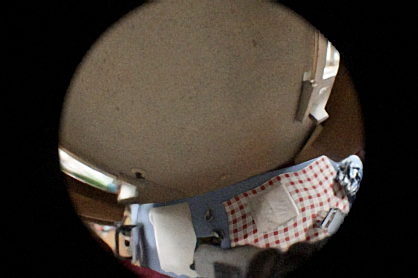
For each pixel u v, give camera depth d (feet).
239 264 0.187
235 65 0.580
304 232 0.418
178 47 0.423
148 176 1.536
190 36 0.386
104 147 0.804
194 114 0.839
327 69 0.911
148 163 1.234
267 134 1.321
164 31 0.323
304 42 0.390
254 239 0.588
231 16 0.308
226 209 0.867
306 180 0.668
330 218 0.273
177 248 0.729
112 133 0.721
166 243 0.796
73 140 0.532
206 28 0.362
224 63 0.560
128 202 3.463
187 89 0.657
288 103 0.938
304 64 0.562
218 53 0.500
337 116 0.191
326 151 0.310
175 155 1.222
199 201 1.029
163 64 0.479
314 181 0.618
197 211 0.964
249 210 0.776
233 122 1.009
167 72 0.527
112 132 0.714
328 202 0.434
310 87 0.655
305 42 0.387
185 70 0.549
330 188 0.484
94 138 0.667
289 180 0.759
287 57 0.528
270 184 0.830
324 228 0.259
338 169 0.470
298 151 2.523
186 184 2.161
